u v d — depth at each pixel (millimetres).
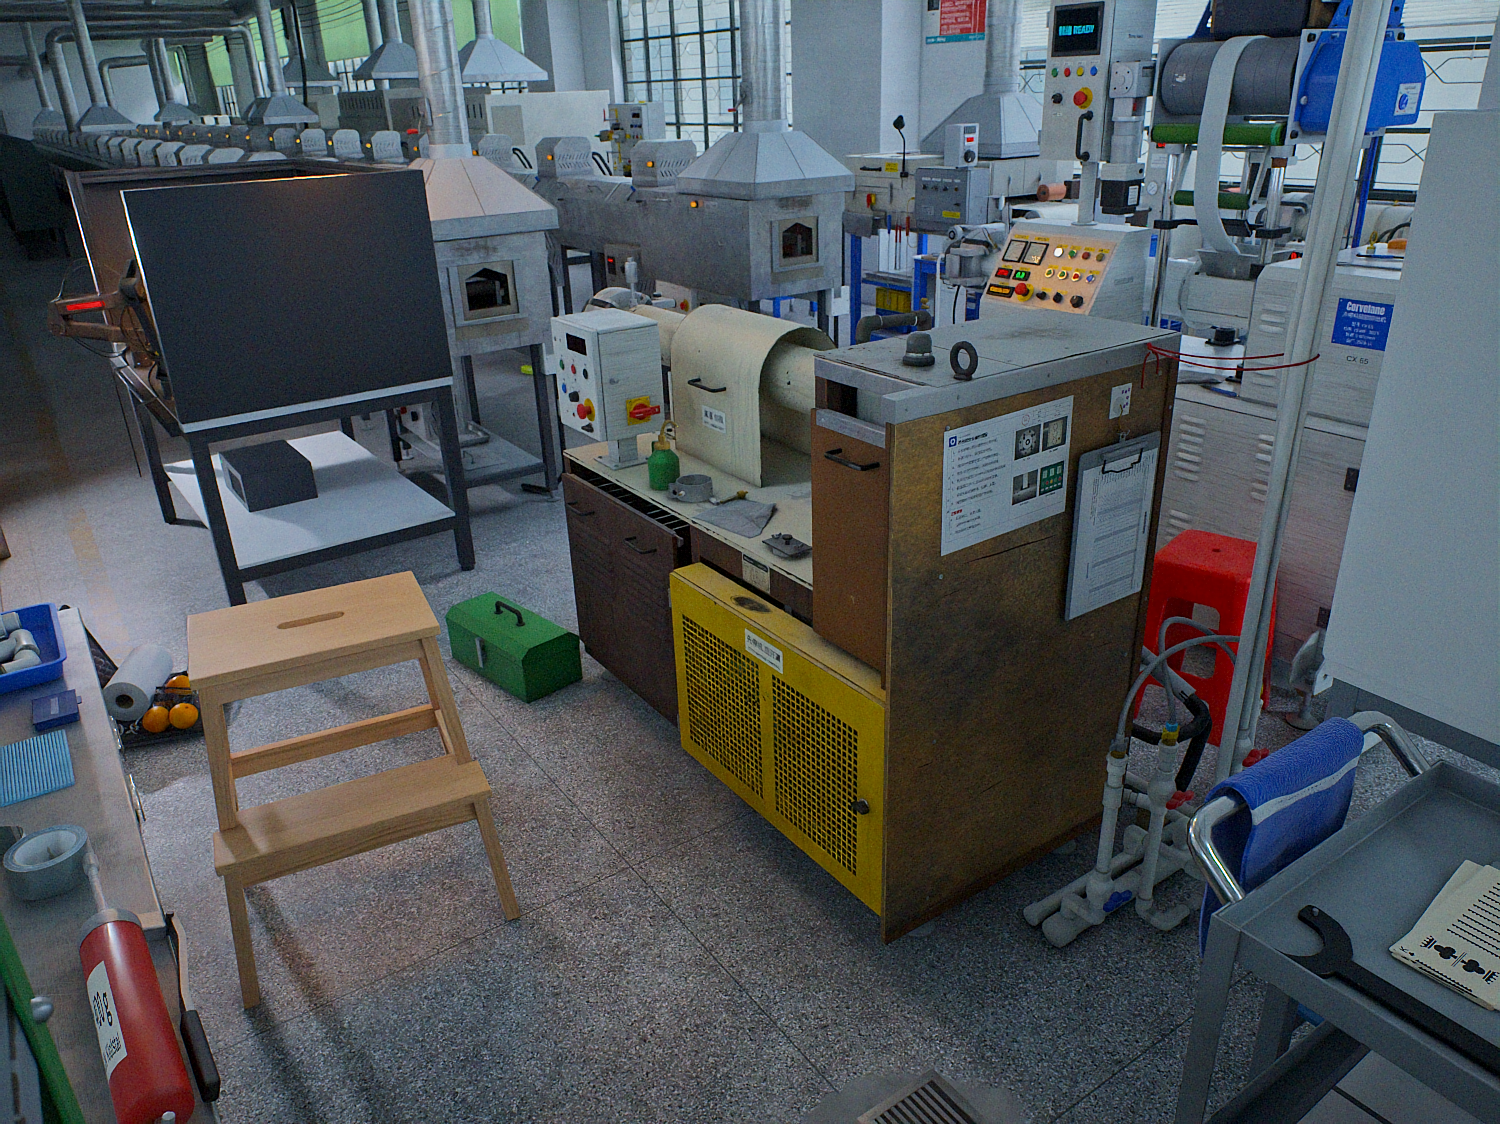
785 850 2475
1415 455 1302
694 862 2447
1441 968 1003
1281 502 1892
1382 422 1325
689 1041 1987
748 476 2687
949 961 2146
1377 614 1391
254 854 2014
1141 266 3265
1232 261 3084
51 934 1149
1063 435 1893
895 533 1734
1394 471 1328
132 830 1310
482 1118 1852
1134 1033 1970
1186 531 2912
